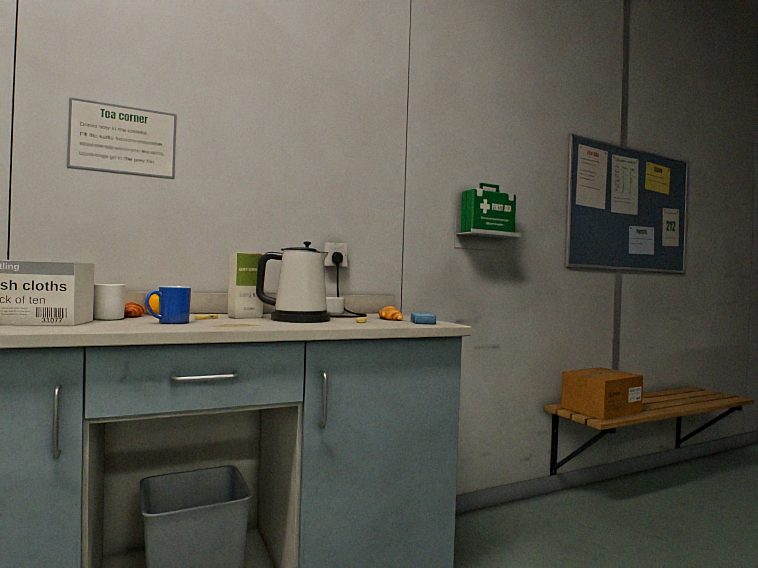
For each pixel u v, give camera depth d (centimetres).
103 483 145.2
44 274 109.8
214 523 122.6
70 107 141.2
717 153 286.7
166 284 154.3
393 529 137.5
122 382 106.1
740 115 297.1
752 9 301.3
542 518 204.5
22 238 137.0
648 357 262.1
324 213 177.5
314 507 126.7
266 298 144.4
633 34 250.7
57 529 101.1
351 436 131.0
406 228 192.9
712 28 282.2
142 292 149.9
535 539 187.3
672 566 170.6
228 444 163.0
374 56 184.8
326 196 177.6
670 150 266.4
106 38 145.0
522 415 222.5
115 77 146.4
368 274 186.0
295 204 172.5
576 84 232.9
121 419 107.9
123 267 148.8
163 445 153.9
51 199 139.9
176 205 155.1
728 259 294.4
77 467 102.5
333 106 178.0
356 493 132.1
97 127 144.4
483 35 207.5
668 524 201.5
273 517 147.5
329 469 128.4
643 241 255.8
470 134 205.6
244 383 117.9
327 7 175.9
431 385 142.0
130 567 141.7
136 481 150.6
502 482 218.3
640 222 254.5
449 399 145.0
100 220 145.7
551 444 230.9
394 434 136.9
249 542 158.0
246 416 165.5
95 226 145.1
